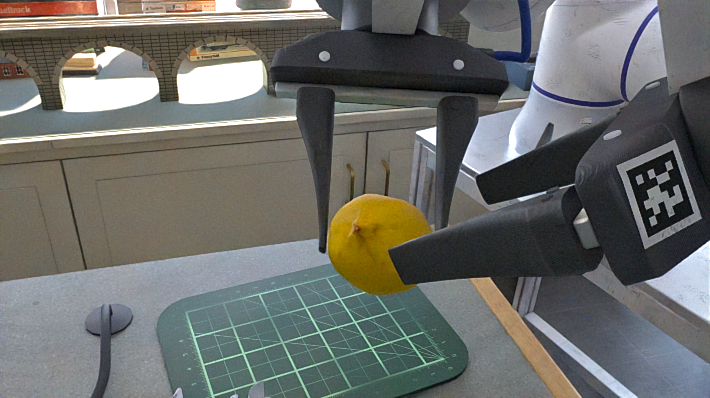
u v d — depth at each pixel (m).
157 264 0.460
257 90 1.570
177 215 1.489
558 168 0.295
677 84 0.204
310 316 0.413
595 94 0.981
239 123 1.399
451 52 0.322
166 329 0.396
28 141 1.281
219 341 0.389
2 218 1.365
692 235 0.188
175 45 1.423
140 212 1.456
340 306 0.422
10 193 1.342
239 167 1.471
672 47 0.200
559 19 0.963
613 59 0.914
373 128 1.528
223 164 1.458
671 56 0.202
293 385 0.361
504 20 0.489
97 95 1.498
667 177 0.185
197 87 1.570
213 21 1.414
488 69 0.321
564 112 1.009
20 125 1.337
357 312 0.418
